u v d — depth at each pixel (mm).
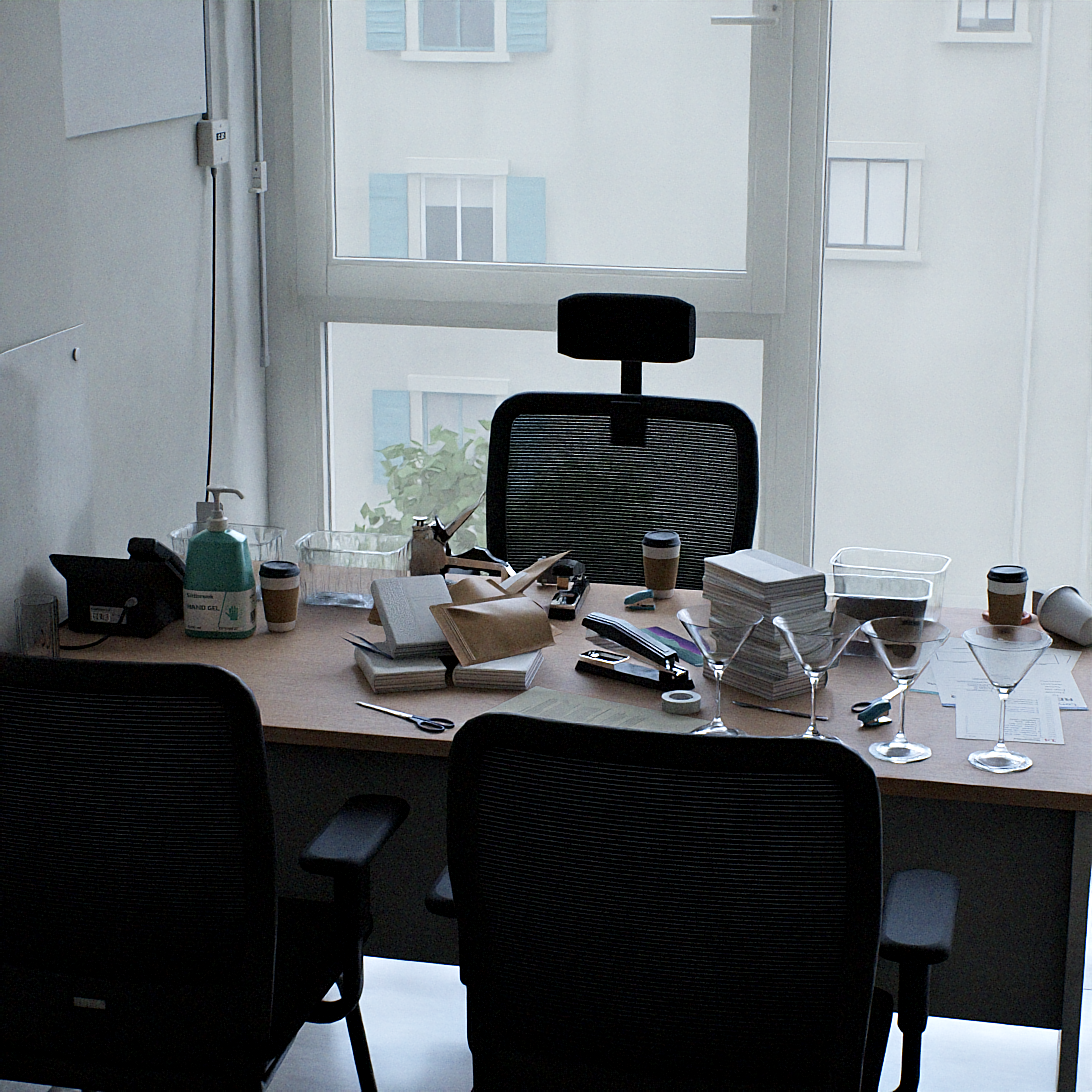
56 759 2874
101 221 4093
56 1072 3039
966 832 3163
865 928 2625
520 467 4539
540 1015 2780
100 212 4086
